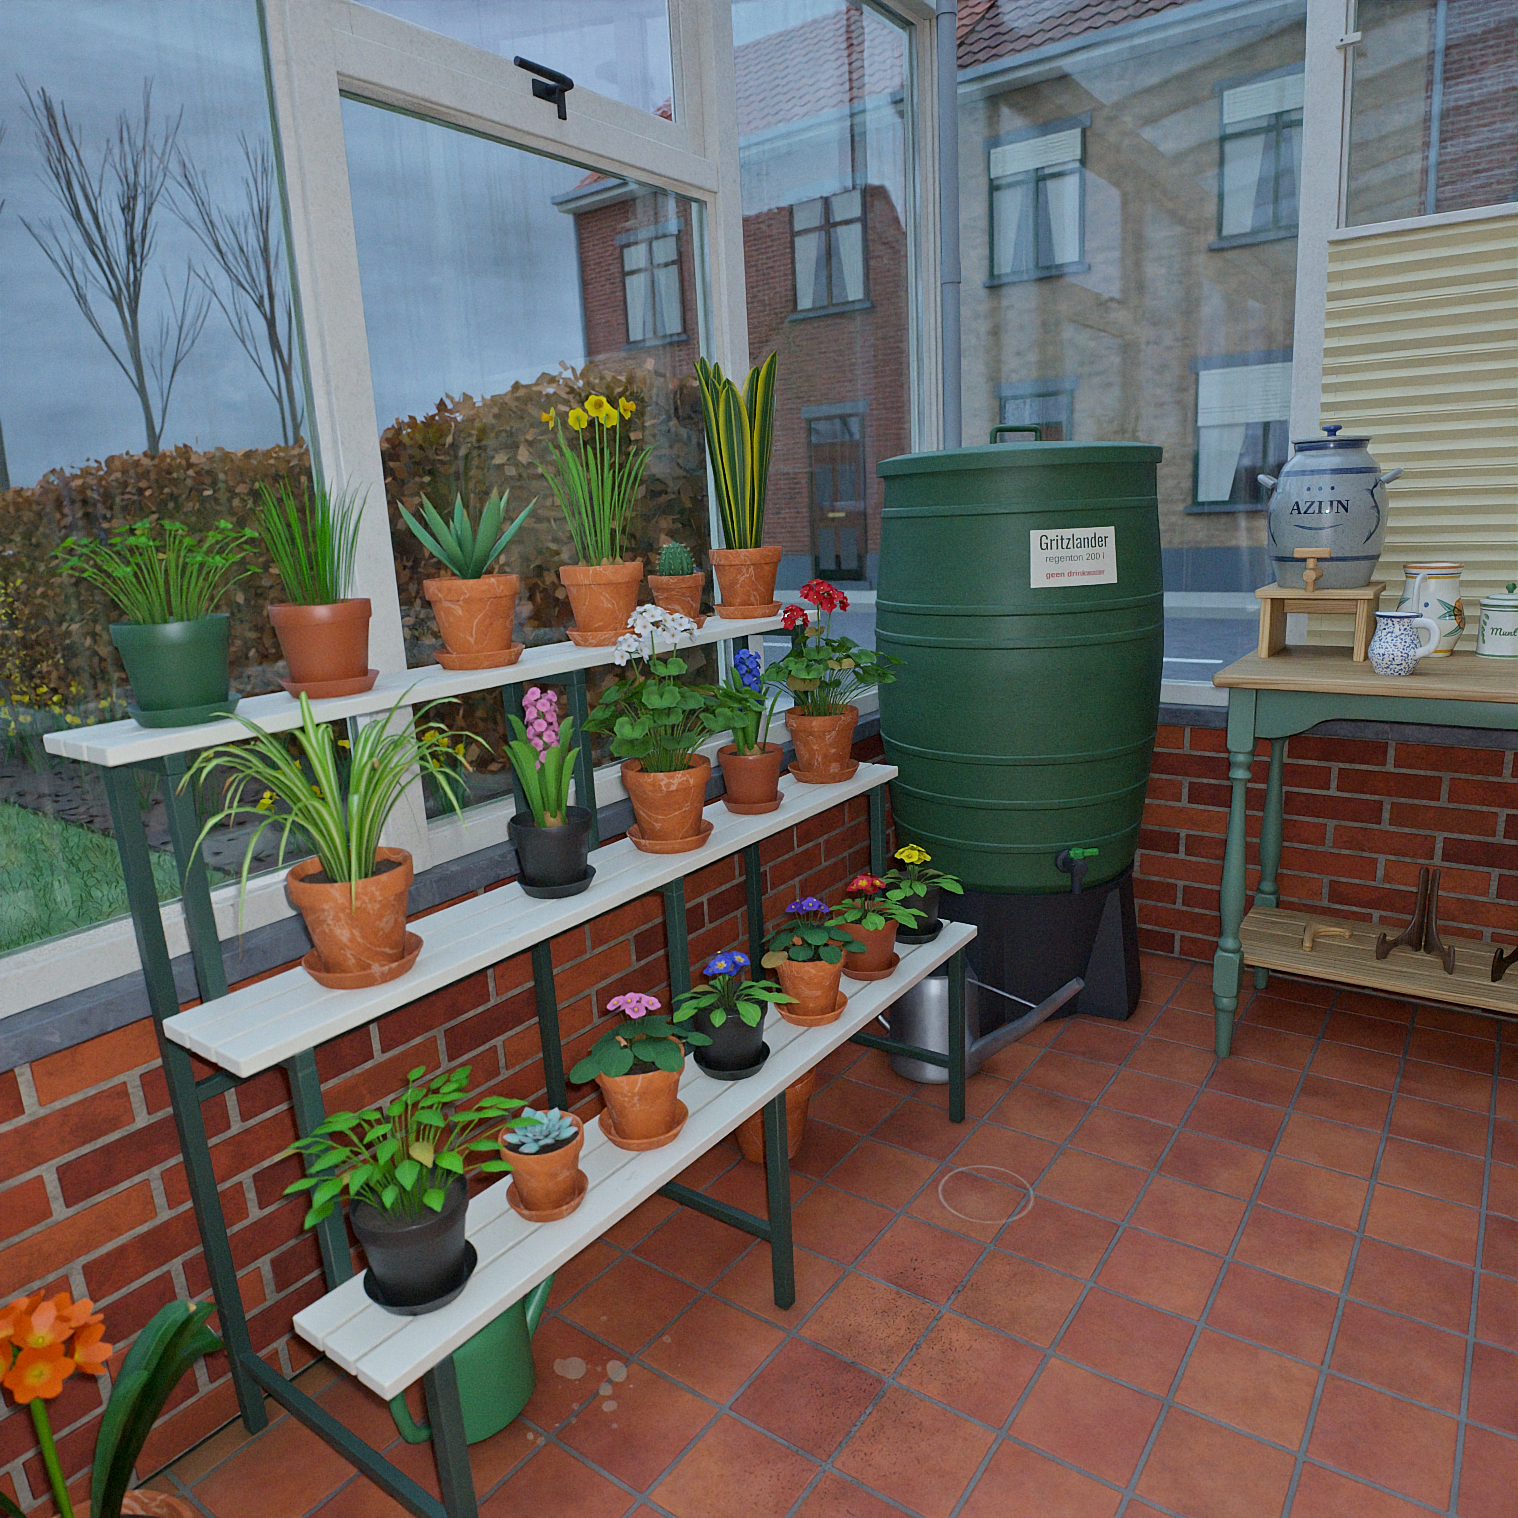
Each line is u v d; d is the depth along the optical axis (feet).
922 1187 5.560
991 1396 4.202
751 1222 4.754
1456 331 6.259
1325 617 7.051
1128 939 7.150
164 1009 3.730
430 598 4.336
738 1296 4.835
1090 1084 6.441
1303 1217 5.139
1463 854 6.824
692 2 5.832
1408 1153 5.570
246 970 4.077
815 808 5.418
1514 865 6.664
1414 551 6.674
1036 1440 3.984
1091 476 6.148
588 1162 3.973
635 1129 4.024
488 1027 5.163
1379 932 6.794
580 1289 4.936
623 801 5.895
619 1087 3.934
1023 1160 5.732
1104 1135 5.914
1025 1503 3.726
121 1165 3.791
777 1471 3.916
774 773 5.261
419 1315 3.219
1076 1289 4.758
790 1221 4.671
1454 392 6.326
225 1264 4.005
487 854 5.067
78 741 3.238
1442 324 6.313
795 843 7.249
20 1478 3.600
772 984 4.645
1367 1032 6.846
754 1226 4.744
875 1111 6.285
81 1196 3.685
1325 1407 4.037
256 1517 3.803
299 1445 4.115
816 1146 5.967
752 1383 4.334
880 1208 5.402
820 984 4.885
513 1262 3.444
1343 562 6.224
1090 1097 6.301
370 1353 3.076
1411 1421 3.942
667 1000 6.268
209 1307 3.202
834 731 5.700
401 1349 3.087
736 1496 3.820
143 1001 3.766
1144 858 8.114
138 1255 3.872
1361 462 6.130
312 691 3.801
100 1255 3.768
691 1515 3.753
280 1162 4.316
